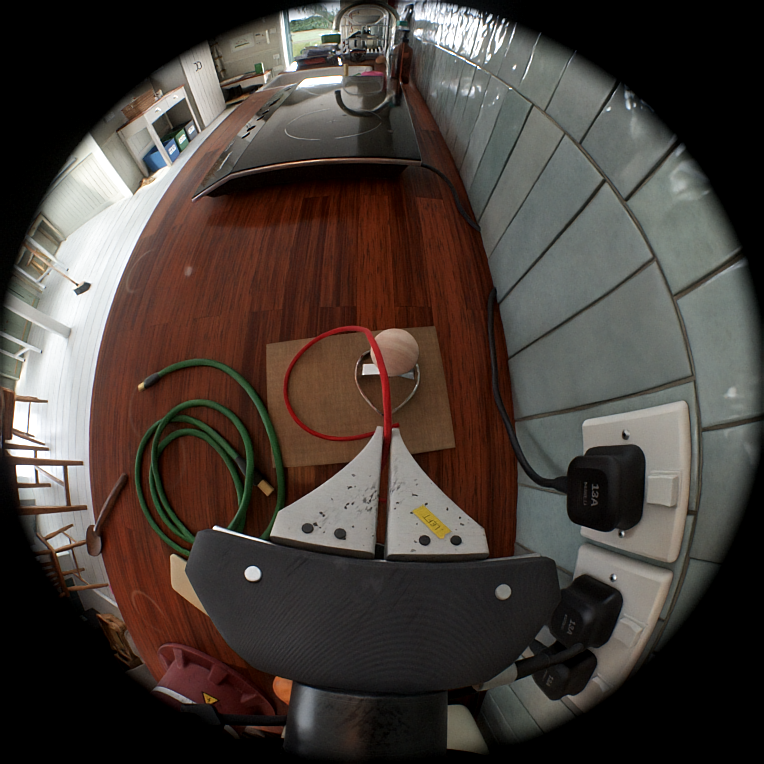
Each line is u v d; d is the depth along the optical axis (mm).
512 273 246
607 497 94
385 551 94
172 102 987
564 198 141
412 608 60
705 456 53
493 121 195
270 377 255
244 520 223
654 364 92
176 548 203
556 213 157
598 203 109
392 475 119
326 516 94
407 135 278
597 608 77
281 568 67
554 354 192
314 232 300
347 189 321
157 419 240
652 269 83
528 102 124
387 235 304
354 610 58
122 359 251
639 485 86
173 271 282
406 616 57
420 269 295
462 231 313
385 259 295
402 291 287
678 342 73
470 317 285
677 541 54
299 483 240
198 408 247
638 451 92
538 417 221
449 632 52
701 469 55
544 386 207
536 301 212
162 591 190
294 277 284
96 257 1293
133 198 1462
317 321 274
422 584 67
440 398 260
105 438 227
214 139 370
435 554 83
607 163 84
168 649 154
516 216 218
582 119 81
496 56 116
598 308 135
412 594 64
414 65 431
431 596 63
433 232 309
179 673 122
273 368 257
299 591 61
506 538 236
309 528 88
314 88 338
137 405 241
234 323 269
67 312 1165
